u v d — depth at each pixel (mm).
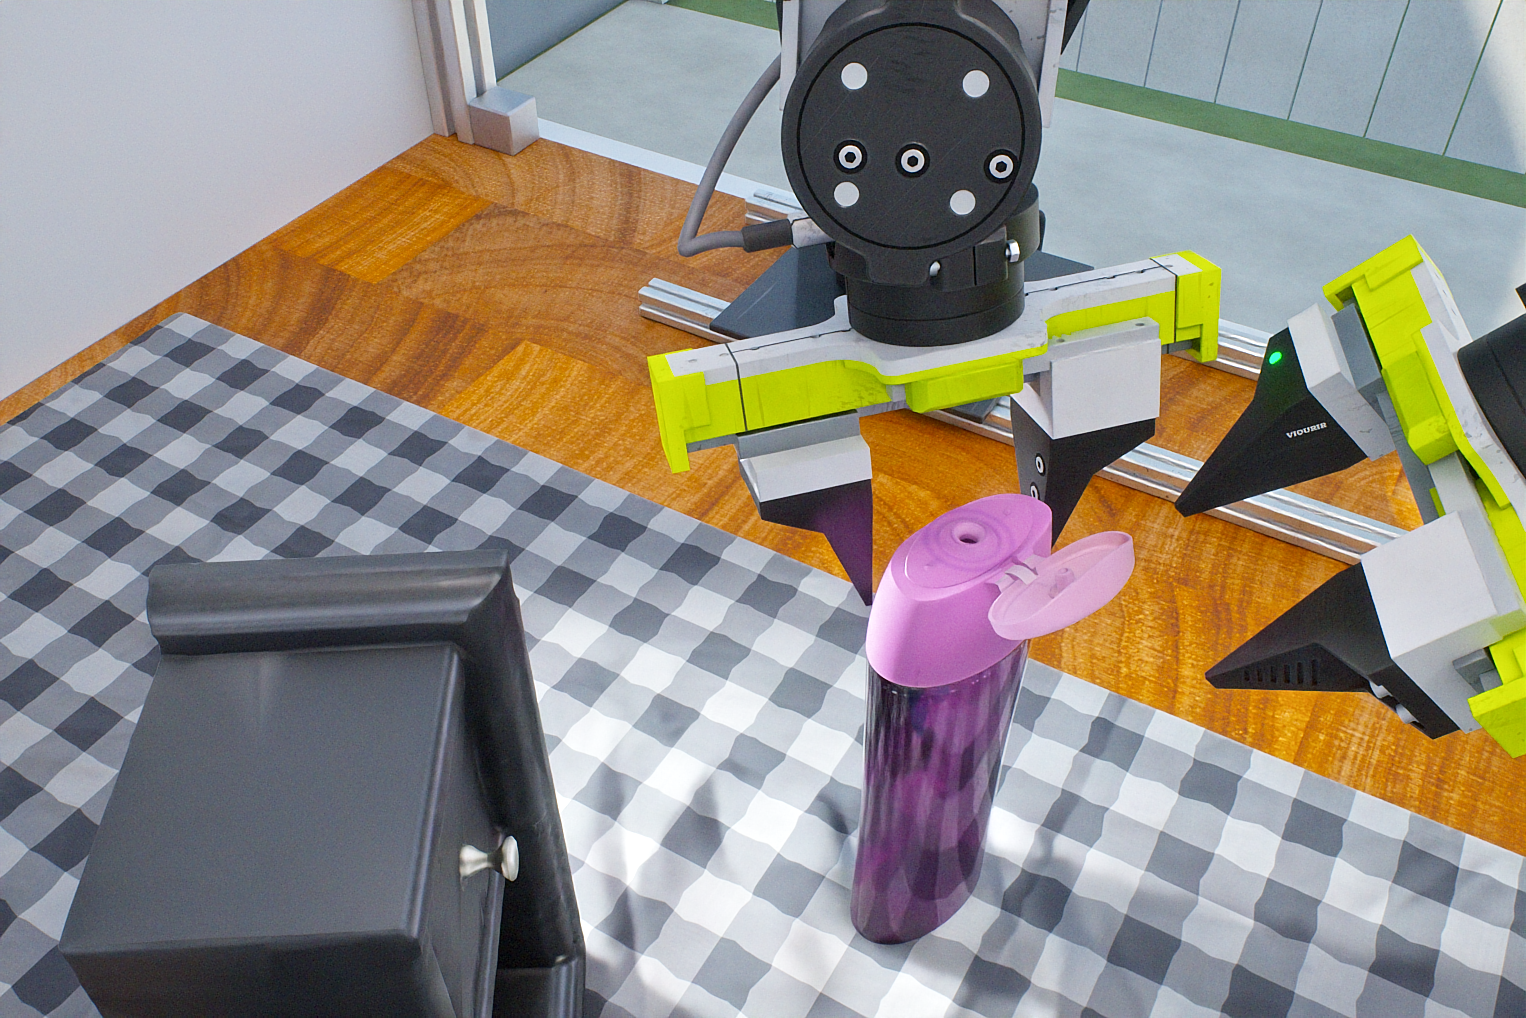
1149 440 812
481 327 899
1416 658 350
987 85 315
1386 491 778
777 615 706
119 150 852
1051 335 439
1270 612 709
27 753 641
